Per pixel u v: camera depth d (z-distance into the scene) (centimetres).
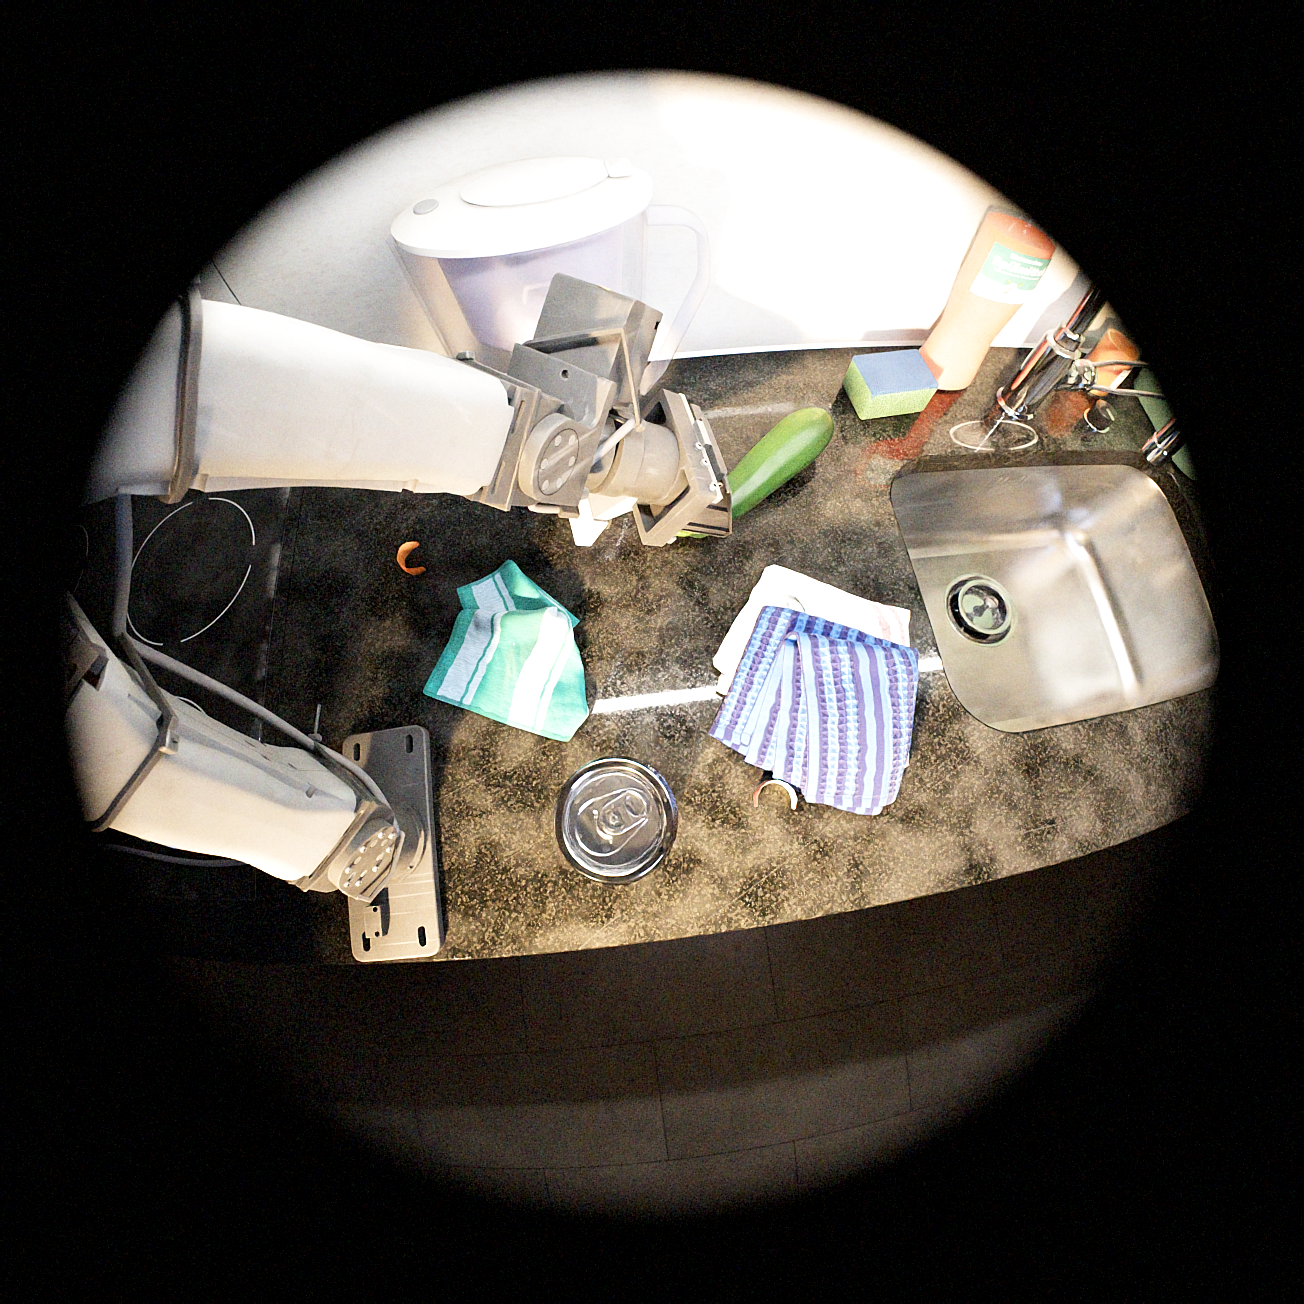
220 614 47.7
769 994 112.9
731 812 41.2
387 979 114.9
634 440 33.8
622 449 33.5
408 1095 106.0
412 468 19.1
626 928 38.6
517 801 41.8
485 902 39.3
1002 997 109.8
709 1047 109.5
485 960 116.4
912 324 54.4
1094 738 42.1
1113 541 64.7
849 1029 109.7
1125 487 58.7
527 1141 102.9
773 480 47.1
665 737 43.2
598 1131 103.7
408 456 18.5
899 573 47.5
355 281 42.2
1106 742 41.9
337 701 44.7
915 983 112.3
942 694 43.8
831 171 37.5
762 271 47.2
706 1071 107.8
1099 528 66.1
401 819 37.9
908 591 46.9
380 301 44.8
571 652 44.5
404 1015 112.3
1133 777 40.8
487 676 44.9
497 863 40.3
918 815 40.7
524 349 28.0
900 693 38.5
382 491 51.6
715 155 36.1
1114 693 63.7
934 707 43.4
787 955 115.6
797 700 39.4
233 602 48.1
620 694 44.4
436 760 42.9
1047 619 67.4
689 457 36.0
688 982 114.3
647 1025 111.4
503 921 38.9
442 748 43.2
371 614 47.3
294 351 12.6
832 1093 105.0
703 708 43.9
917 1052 107.0
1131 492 58.6
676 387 55.0
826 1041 109.0
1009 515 67.0
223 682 45.5
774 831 40.6
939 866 39.3
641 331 28.7
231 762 18.4
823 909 38.6
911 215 41.4
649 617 46.6
